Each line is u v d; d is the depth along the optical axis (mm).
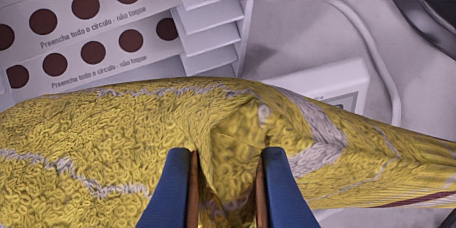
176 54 541
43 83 534
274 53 583
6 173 179
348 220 556
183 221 131
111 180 163
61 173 171
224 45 512
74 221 164
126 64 538
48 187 171
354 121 168
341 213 557
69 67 537
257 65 580
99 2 479
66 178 170
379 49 586
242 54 536
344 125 164
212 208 142
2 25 474
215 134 138
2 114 198
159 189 138
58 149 176
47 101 196
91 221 162
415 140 176
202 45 509
